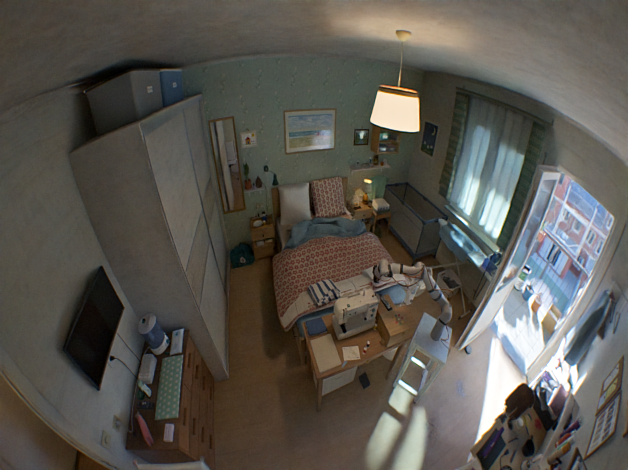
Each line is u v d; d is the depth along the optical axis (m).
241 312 2.892
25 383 0.312
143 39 0.688
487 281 2.590
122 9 0.347
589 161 0.940
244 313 2.882
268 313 2.894
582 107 0.555
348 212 3.708
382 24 0.931
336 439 1.806
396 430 1.817
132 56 0.877
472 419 1.735
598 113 0.404
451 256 3.215
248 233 3.698
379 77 3.048
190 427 1.250
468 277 2.879
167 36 0.796
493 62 0.951
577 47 0.196
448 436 1.678
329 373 1.574
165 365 1.363
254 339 2.602
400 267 1.577
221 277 2.761
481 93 2.203
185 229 1.615
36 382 0.386
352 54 2.560
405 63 2.735
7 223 0.324
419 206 3.947
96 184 0.923
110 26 0.397
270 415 1.968
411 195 4.166
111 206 1.020
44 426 0.807
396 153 3.550
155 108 1.264
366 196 3.807
